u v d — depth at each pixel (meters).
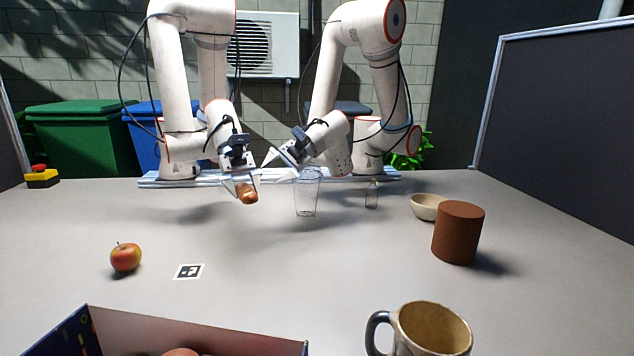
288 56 2.738
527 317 0.550
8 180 1.084
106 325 0.399
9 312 0.541
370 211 0.959
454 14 2.890
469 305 0.576
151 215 0.908
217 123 0.762
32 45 2.752
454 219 0.666
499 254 0.741
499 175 1.254
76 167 2.485
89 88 2.931
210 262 0.692
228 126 0.759
